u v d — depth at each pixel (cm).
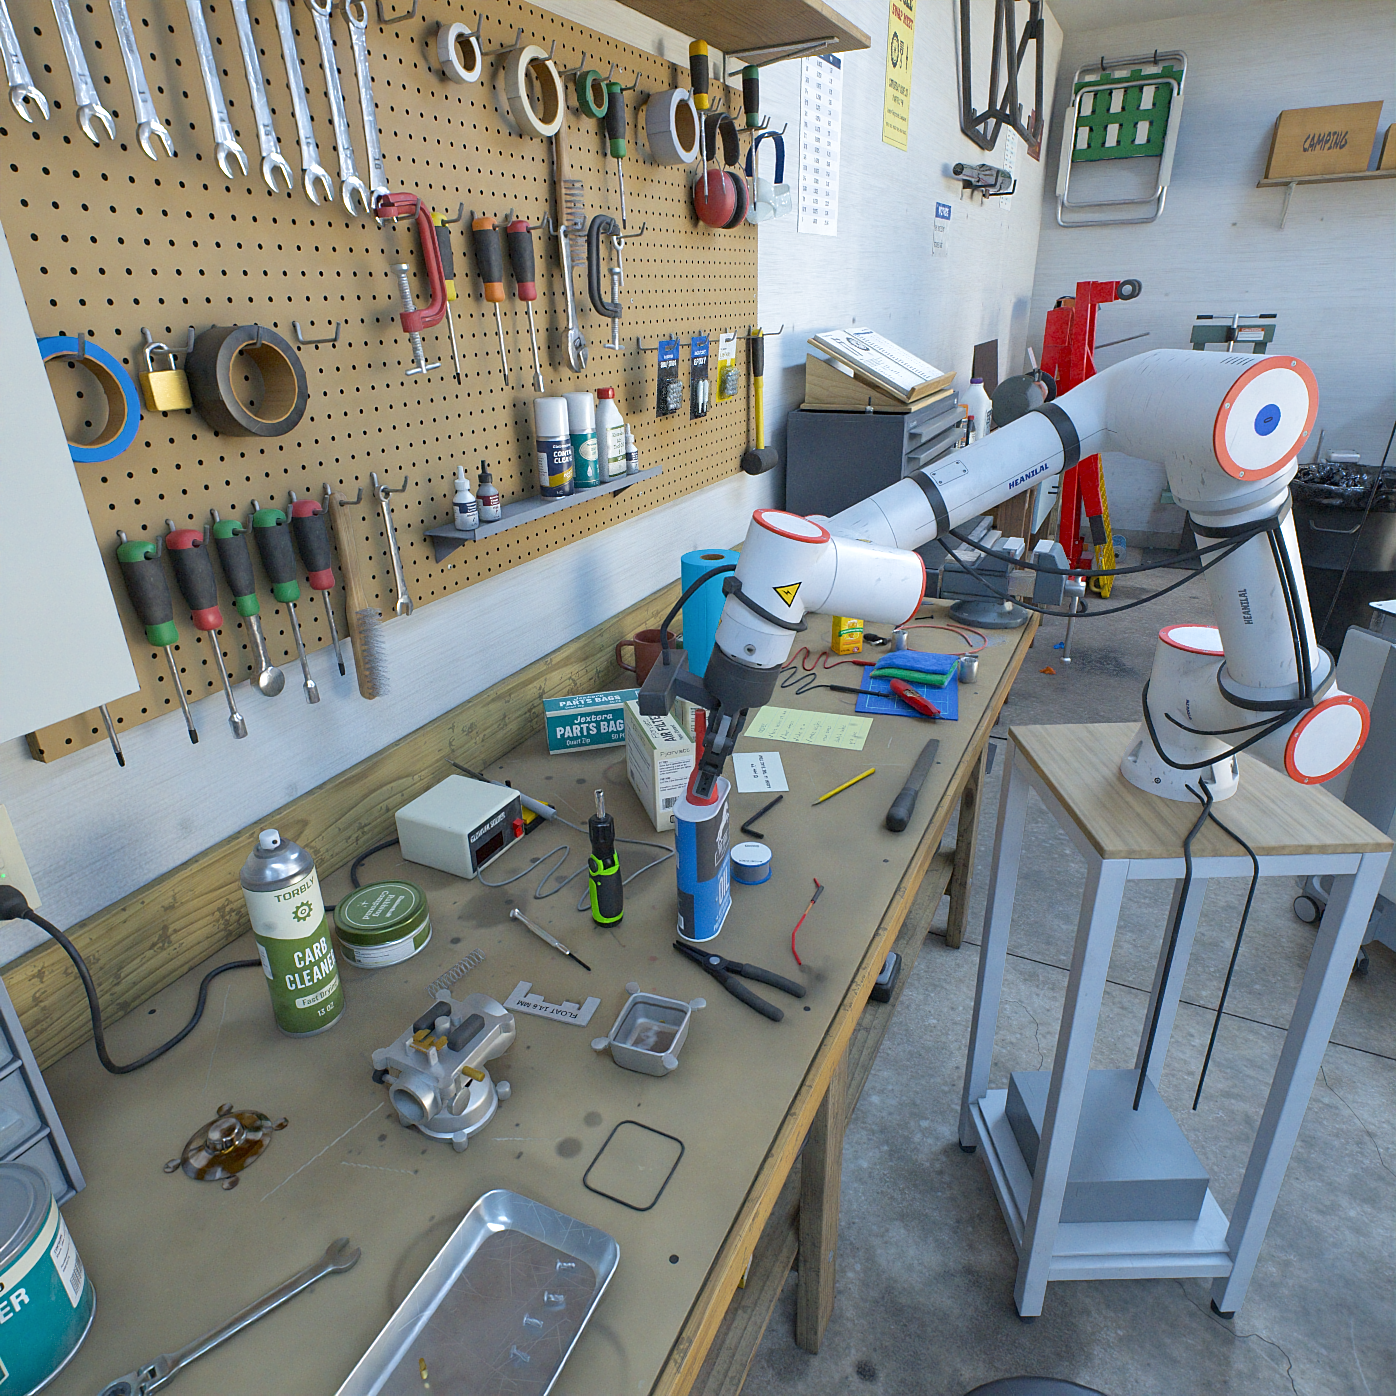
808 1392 144.8
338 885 118.4
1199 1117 190.2
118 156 83.2
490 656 146.2
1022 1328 152.8
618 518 170.2
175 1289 70.6
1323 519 333.5
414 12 103.5
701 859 101.8
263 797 111.3
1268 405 88.1
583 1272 70.6
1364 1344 149.8
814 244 239.9
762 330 206.6
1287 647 103.3
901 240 307.9
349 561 111.4
